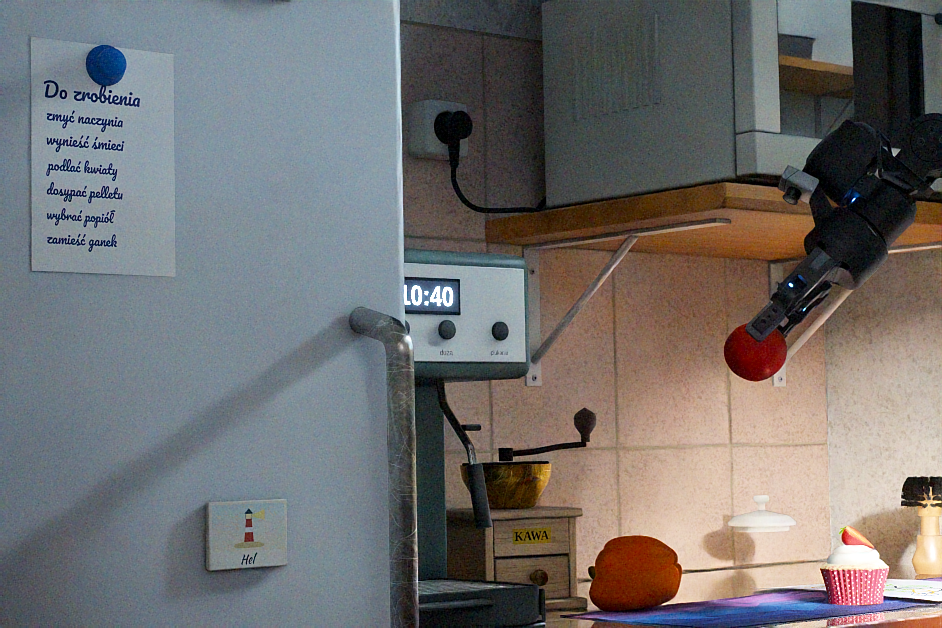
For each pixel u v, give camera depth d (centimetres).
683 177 210.8
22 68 116.8
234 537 123.4
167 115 122.9
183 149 123.5
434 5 227.0
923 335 253.7
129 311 120.3
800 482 260.7
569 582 197.9
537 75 235.4
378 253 132.8
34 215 116.6
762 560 255.0
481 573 194.4
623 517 239.7
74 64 119.0
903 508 255.5
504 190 230.9
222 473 123.8
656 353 245.1
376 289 132.4
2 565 113.9
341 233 130.9
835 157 193.0
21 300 115.7
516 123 232.8
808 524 261.2
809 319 264.0
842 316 264.6
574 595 197.9
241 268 125.7
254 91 127.2
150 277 121.4
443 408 175.4
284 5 129.2
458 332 166.5
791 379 260.9
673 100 212.3
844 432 263.8
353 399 130.6
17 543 114.6
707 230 219.0
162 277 121.9
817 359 264.5
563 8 227.3
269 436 126.2
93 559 117.6
